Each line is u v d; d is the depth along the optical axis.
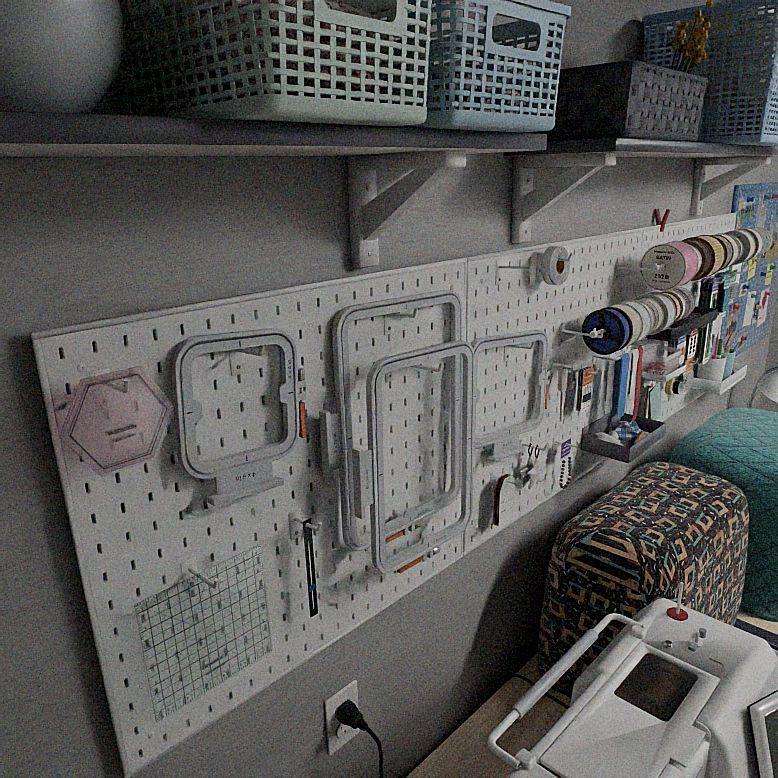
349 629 1.010
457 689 1.335
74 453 0.643
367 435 0.878
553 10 0.671
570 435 1.420
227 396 0.760
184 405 0.701
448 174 0.990
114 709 0.735
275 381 0.806
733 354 1.895
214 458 0.764
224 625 0.827
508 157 1.089
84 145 0.440
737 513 1.384
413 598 1.153
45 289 0.612
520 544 1.401
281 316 0.792
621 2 1.249
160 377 0.694
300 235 0.814
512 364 1.191
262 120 0.518
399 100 0.564
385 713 1.165
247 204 0.750
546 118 0.720
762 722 0.869
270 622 0.884
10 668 0.661
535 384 1.266
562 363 1.272
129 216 0.655
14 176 0.574
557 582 1.307
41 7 0.394
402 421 0.998
